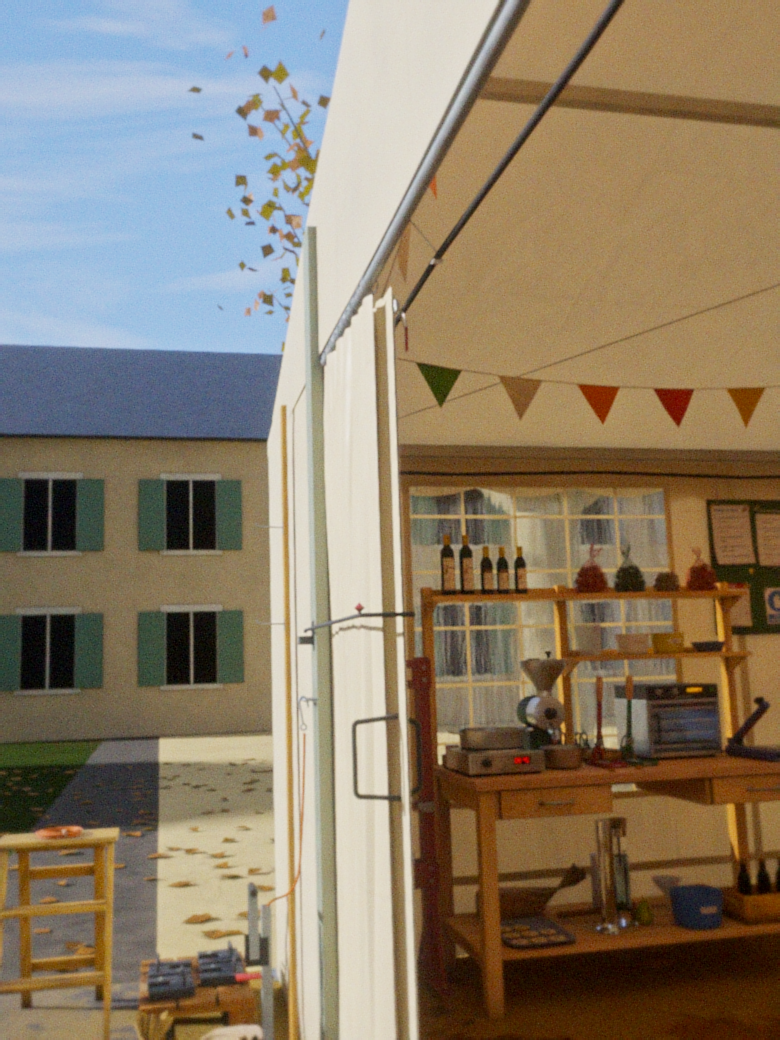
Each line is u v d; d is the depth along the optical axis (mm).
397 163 2085
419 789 2239
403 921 2218
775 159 3259
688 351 4190
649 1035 3453
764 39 2838
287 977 3849
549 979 4088
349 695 2513
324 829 2869
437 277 3629
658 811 4747
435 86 1787
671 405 4044
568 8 2686
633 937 3869
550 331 3983
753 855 4821
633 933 3924
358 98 2498
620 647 4563
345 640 2546
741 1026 3509
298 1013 3566
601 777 3842
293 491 3679
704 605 4951
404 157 2024
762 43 2851
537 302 3807
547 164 3187
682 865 4733
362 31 2449
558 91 1515
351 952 2543
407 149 1999
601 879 3970
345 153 2668
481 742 3978
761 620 4987
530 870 4577
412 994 2139
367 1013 2278
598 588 4535
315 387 3053
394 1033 2158
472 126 3023
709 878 4757
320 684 2926
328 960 2819
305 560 3390
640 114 2943
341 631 2587
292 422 3736
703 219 3477
